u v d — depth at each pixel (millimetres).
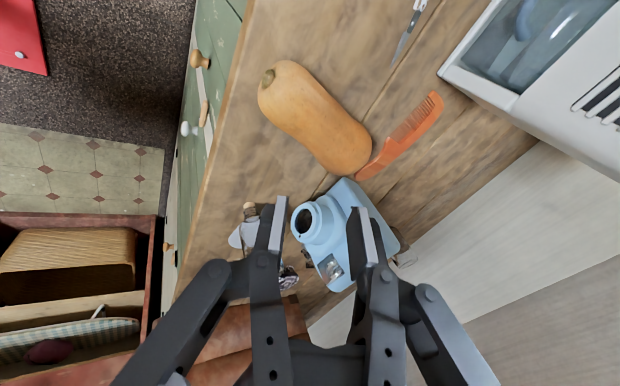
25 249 1024
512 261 480
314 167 292
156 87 893
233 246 358
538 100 174
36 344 888
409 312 100
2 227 1054
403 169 363
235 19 280
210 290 87
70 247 1100
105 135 955
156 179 1181
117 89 856
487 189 525
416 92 259
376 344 77
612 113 144
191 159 535
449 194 494
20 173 947
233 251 370
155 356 71
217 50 364
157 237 1495
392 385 70
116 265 1417
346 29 187
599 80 151
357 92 233
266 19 164
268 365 69
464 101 297
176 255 635
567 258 417
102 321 953
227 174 253
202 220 293
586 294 379
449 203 531
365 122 266
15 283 1112
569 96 161
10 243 1127
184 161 669
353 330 101
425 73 244
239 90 193
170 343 74
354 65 212
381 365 73
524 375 392
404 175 379
